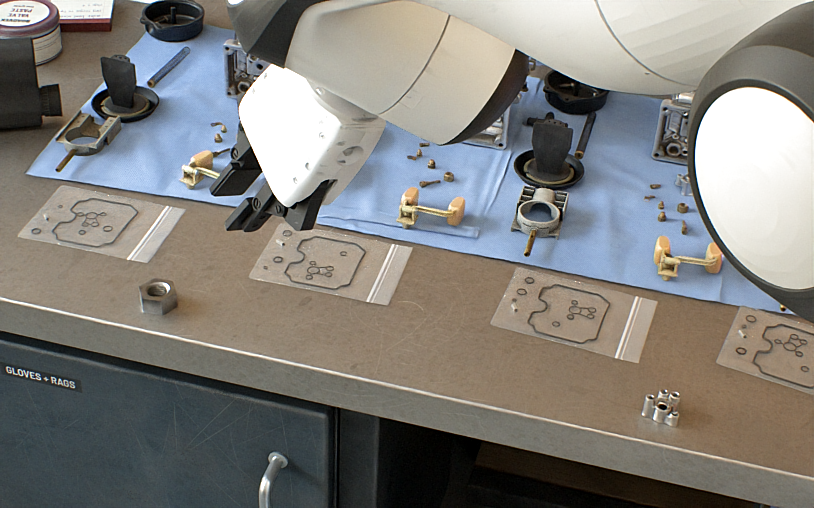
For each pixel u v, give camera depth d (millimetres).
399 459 1556
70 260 1181
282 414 1169
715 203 423
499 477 1960
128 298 1140
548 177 1309
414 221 1234
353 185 1297
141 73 1467
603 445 1034
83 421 1253
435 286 1171
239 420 1190
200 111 1403
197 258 1191
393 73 744
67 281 1156
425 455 1753
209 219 1242
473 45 750
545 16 564
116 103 1390
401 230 1239
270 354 1087
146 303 1118
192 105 1412
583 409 1047
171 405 1204
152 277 1166
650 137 1396
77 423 1257
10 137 1347
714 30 495
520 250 1220
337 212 1258
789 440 1028
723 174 412
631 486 1955
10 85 1316
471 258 1207
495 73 757
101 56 1497
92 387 1221
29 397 1255
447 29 743
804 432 1036
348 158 939
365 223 1245
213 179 1297
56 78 1451
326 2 684
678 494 1946
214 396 1181
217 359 1101
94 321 1116
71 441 1276
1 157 1316
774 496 1015
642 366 1093
